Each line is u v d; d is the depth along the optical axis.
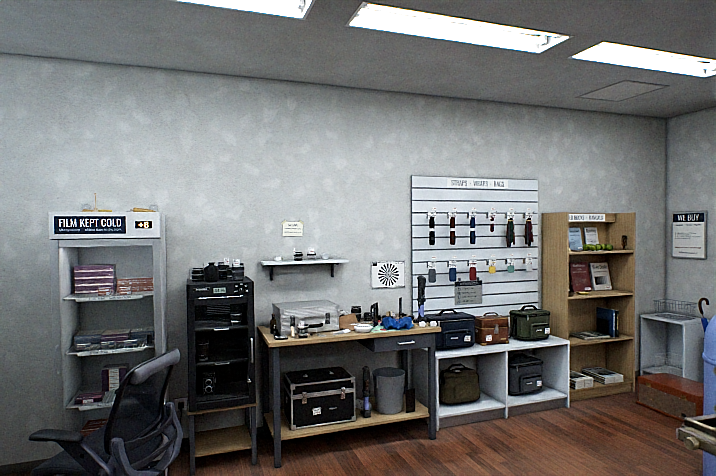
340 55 2.908
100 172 3.006
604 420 3.580
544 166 4.189
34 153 2.882
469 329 3.609
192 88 3.181
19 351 2.879
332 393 3.118
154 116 3.105
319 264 3.508
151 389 2.247
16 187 2.855
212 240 3.246
